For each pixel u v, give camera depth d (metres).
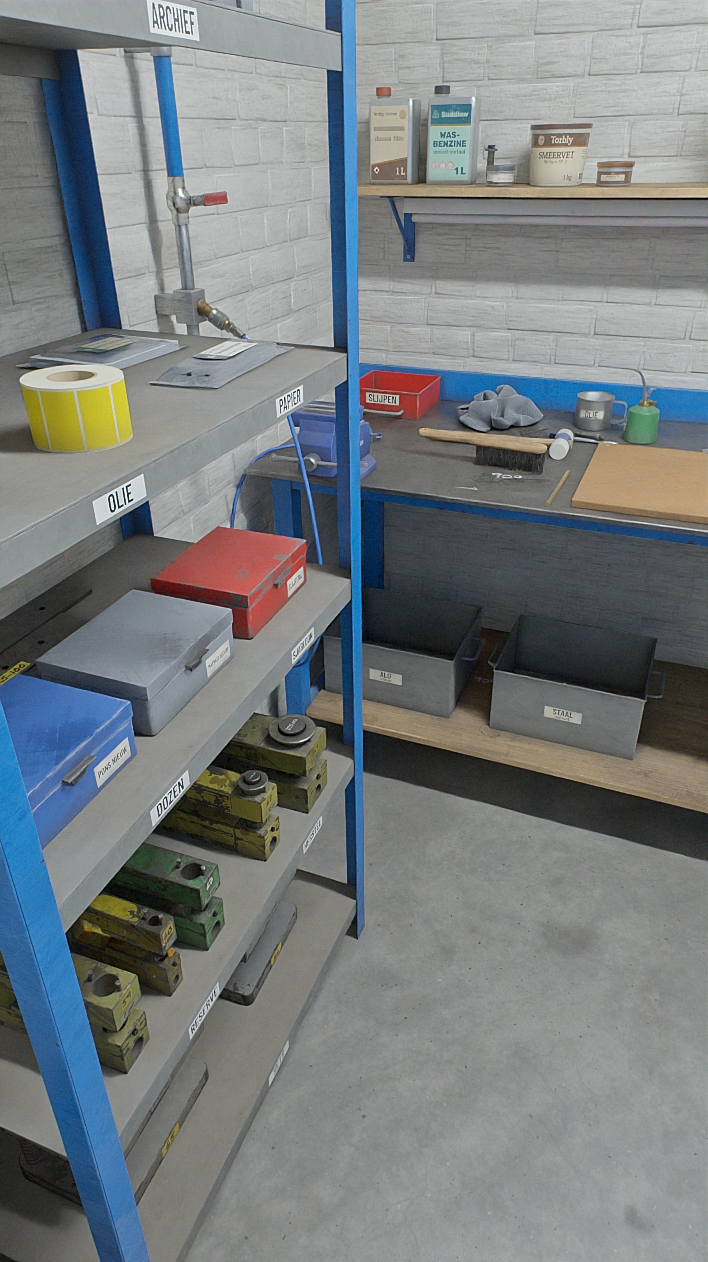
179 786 0.949
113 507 0.745
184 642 1.044
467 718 2.146
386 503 2.532
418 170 1.995
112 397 0.800
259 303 1.818
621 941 1.794
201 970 1.159
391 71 1.982
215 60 1.526
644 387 1.874
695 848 2.025
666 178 1.879
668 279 1.969
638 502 1.588
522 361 2.184
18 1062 1.051
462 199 1.932
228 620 1.116
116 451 0.807
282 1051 1.468
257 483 1.961
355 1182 1.391
